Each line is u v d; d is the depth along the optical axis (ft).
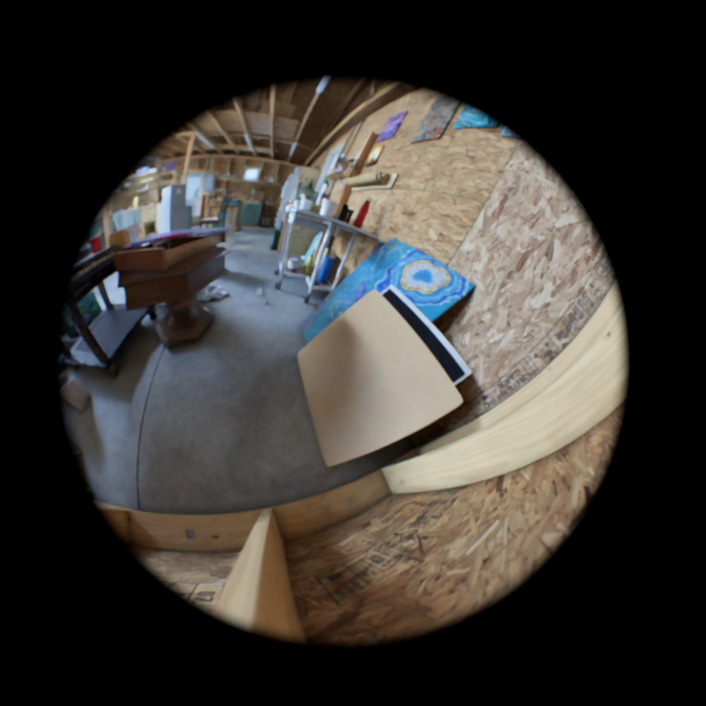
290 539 1.123
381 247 2.895
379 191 2.838
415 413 1.628
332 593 0.304
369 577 0.398
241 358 2.662
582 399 0.286
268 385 2.552
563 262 0.504
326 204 2.217
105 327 1.046
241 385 2.344
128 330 1.399
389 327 2.173
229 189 9.229
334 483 1.895
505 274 1.221
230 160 6.370
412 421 1.617
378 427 1.821
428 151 1.305
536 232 0.662
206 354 2.383
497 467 0.790
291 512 1.367
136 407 1.188
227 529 0.923
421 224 2.151
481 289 1.564
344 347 2.537
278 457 1.882
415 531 0.734
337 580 0.415
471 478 0.975
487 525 0.389
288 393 2.605
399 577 0.336
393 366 1.967
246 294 3.988
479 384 1.711
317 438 2.281
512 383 1.301
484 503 0.590
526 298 1.051
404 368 1.874
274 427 2.143
